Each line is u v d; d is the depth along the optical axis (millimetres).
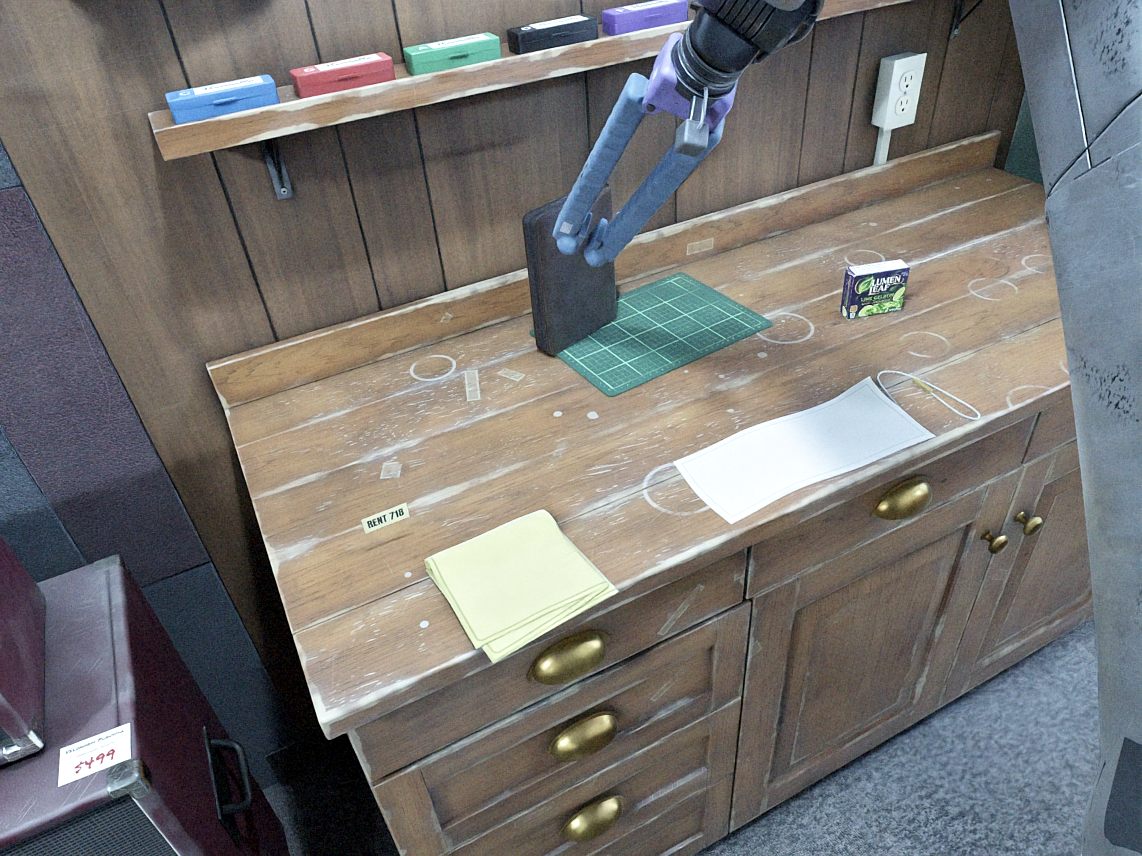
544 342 1165
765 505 910
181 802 895
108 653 915
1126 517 244
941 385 1063
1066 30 249
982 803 1508
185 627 1328
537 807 1050
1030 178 1611
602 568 855
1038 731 1611
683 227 1335
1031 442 1145
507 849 1088
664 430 1030
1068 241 259
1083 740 1590
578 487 957
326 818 1575
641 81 798
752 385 1092
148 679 950
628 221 961
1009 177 1566
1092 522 262
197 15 895
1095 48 238
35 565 1150
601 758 1059
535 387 1124
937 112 1492
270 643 1431
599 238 1012
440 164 1112
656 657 989
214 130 848
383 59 931
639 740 1080
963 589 1309
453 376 1160
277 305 1112
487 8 1032
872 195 1497
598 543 884
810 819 1508
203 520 1237
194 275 1040
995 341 1133
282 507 966
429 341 1227
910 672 1403
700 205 1354
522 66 962
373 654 789
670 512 913
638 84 795
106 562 1028
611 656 942
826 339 1167
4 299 956
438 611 825
